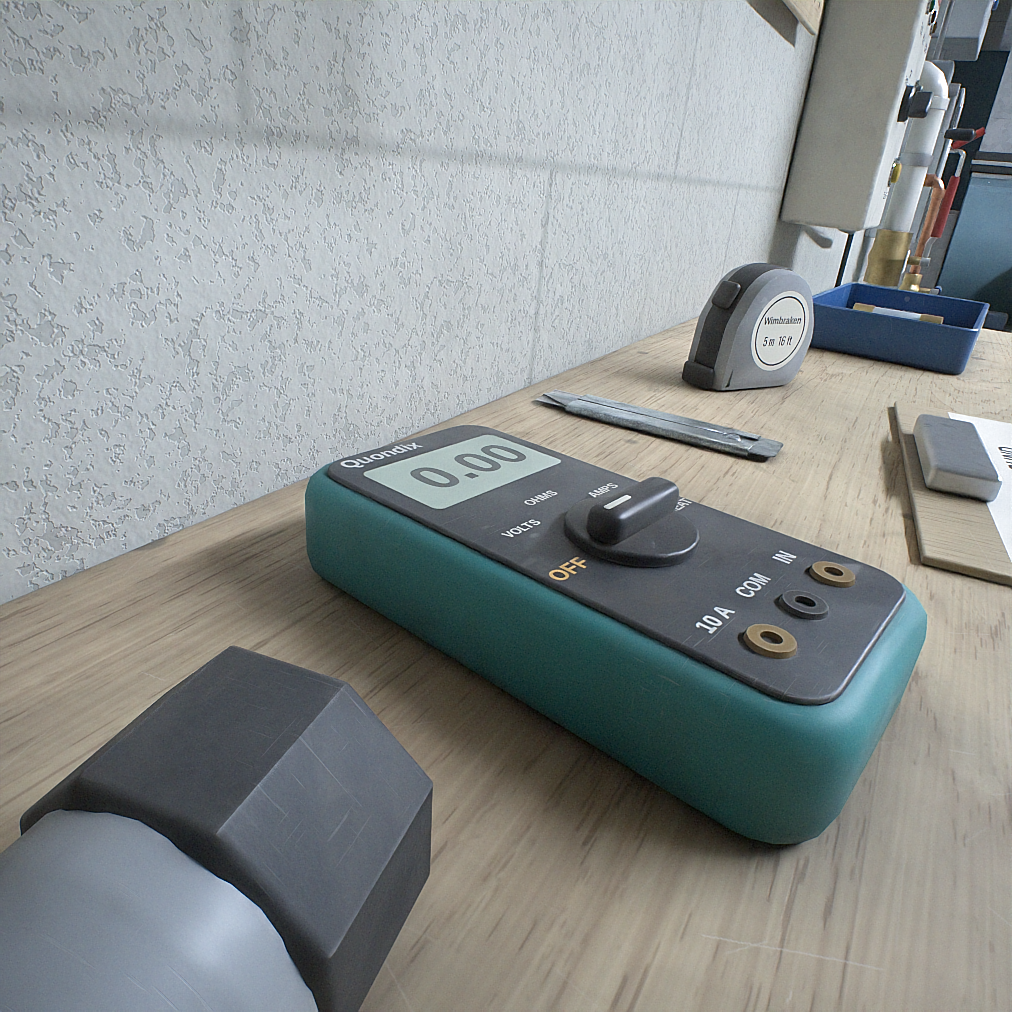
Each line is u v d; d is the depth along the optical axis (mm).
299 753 89
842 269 1380
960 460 311
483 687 174
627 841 137
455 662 182
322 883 83
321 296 262
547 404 387
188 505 236
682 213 580
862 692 133
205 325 223
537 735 161
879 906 129
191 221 209
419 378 329
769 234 881
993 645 210
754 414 404
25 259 173
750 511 282
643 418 362
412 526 178
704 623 146
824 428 391
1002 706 184
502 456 220
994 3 1703
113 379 202
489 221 343
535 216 379
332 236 258
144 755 86
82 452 200
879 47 786
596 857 133
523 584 158
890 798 152
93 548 211
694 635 142
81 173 179
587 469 217
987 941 124
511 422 355
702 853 136
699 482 305
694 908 125
